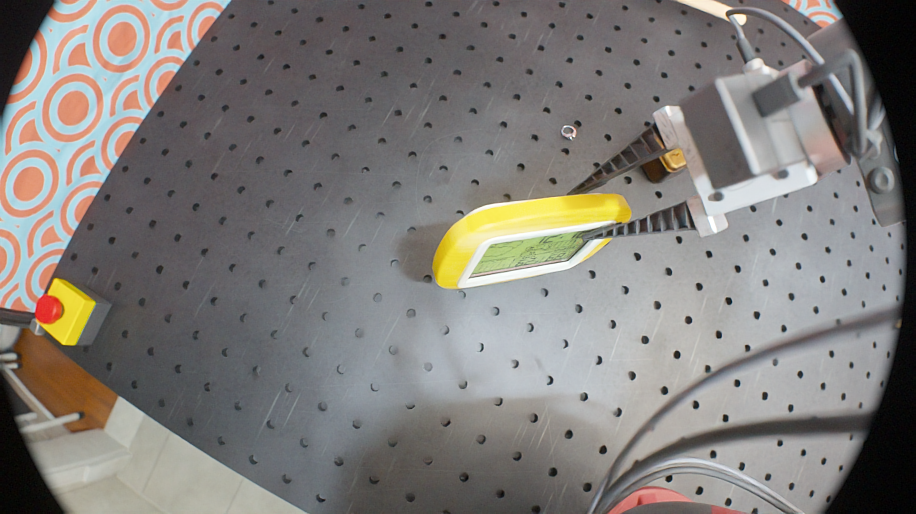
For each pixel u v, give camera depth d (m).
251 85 0.610
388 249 0.555
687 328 0.536
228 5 0.646
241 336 0.527
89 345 0.519
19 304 0.493
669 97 0.614
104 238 0.553
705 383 0.114
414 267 0.550
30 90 0.397
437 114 0.601
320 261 0.550
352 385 0.515
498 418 0.509
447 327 0.545
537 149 0.590
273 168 0.579
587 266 0.553
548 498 0.487
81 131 0.501
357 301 0.539
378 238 0.558
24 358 1.283
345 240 0.557
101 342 0.520
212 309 0.534
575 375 0.521
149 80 0.575
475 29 0.636
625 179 0.595
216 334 0.527
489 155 0.600
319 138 0.590
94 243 0.551
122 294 0.536
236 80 0.612
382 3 0.646
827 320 0.539
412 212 0.567
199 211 0.564
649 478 0.259
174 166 0.579
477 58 0.623
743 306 0.543
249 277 0.544
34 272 0.506
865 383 0.517
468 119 0.600
